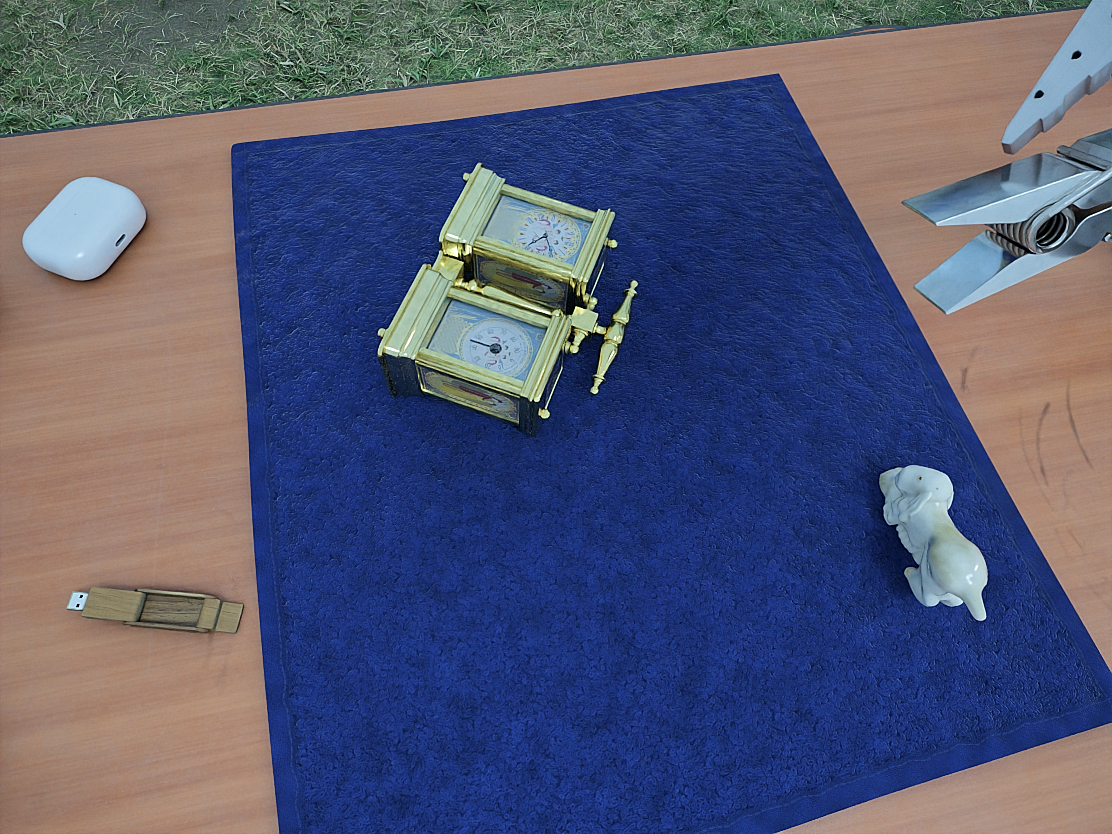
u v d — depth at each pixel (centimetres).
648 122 45.4
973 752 30.0
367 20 158.9
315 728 29.7
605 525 33.9
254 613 32.1
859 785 29.4
